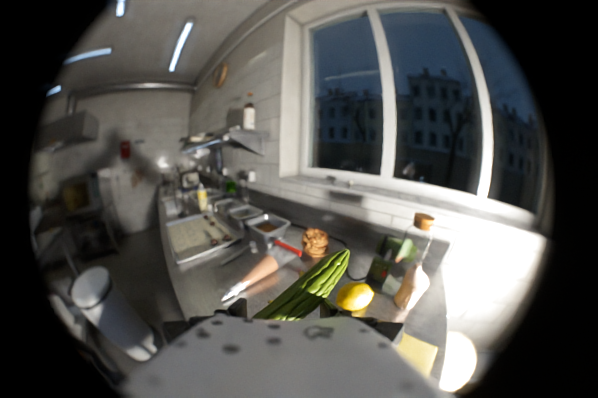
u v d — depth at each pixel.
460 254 0.321
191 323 0.067
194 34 0.866
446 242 0.361
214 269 0.422
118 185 1.524
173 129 2.165
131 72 0.948
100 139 1.061
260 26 0.760
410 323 0.208
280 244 0.518
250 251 0.542
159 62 1.102
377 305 0.292
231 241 0.591
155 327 0.595
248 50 0.908
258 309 0.301
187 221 0.729
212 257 0.480
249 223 0.667
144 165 1.884
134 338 0.299
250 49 0.890
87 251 0.748
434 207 0.402
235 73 1.070
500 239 0.178
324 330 0.055
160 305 0.826
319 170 0.935
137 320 0.417
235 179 1.302
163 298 0.914
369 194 0.578
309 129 0.951
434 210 0.402
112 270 0.885
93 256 0.856
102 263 0.871
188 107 2.260
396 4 0.254
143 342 0.345
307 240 0.534
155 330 0.564
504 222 0.182
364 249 0.554
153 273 1.166
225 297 0.308
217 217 0.786
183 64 1.400
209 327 0.051
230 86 1.152
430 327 0.171
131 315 0.387
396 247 0.440
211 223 0.698
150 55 0.861
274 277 0.418
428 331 0.164
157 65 1.145
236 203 0.960
